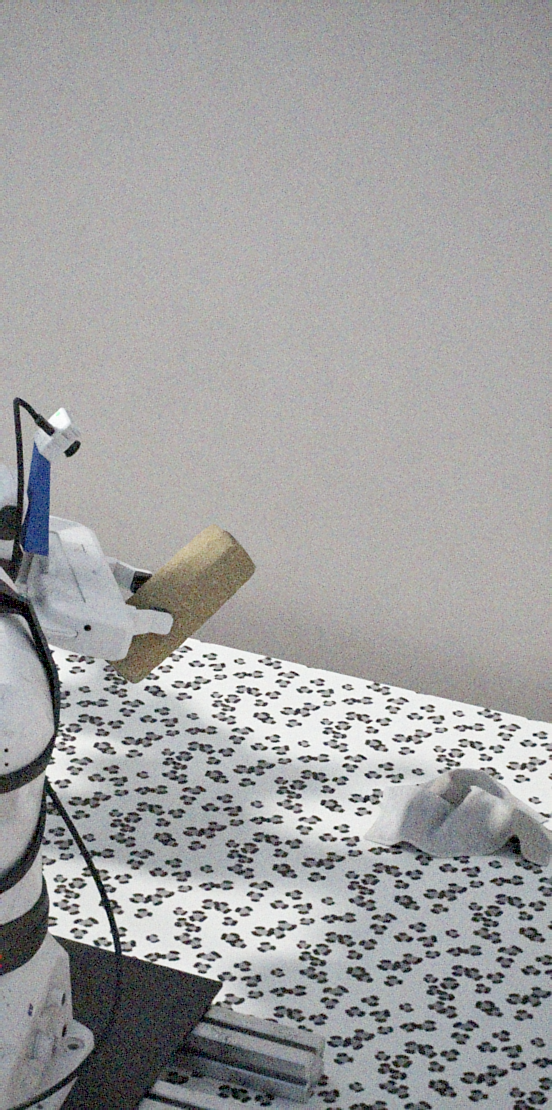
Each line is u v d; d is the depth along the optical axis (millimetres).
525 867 2464
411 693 2717
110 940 2351
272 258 2646
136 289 2722
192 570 2416
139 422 2787
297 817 2523
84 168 2686
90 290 2743
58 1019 2136
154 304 2721
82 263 2733
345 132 2558
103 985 2220
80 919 2376
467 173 2527
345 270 2620
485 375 2609
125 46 2611
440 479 2676
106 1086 2109
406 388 2649
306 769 2593
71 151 2684
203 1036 2178
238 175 2622
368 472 2705
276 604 2815
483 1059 2225
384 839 2493
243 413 2734
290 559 2785
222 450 2762
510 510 2660
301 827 2509
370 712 2684
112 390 2783
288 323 2670
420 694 2716
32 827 2034
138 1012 2191
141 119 2638
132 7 2590
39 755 1910
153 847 2474
